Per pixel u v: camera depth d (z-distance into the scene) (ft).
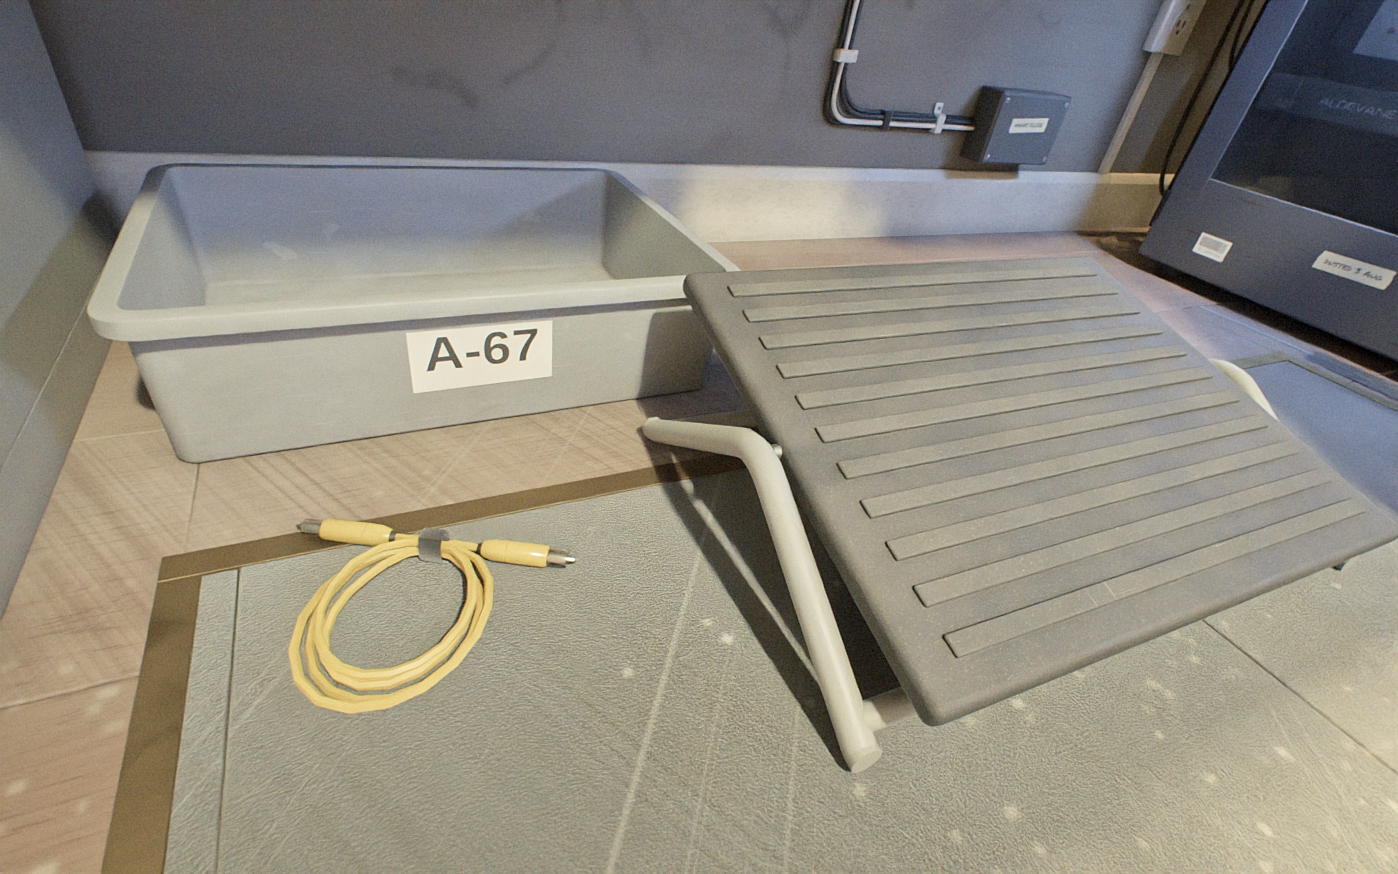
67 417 1.301
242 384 1.246
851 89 2.666
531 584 1.170
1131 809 0.977
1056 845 0.920
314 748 0.894
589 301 1.430
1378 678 1.253
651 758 0.944
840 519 1.045
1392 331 2.463
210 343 1.181
